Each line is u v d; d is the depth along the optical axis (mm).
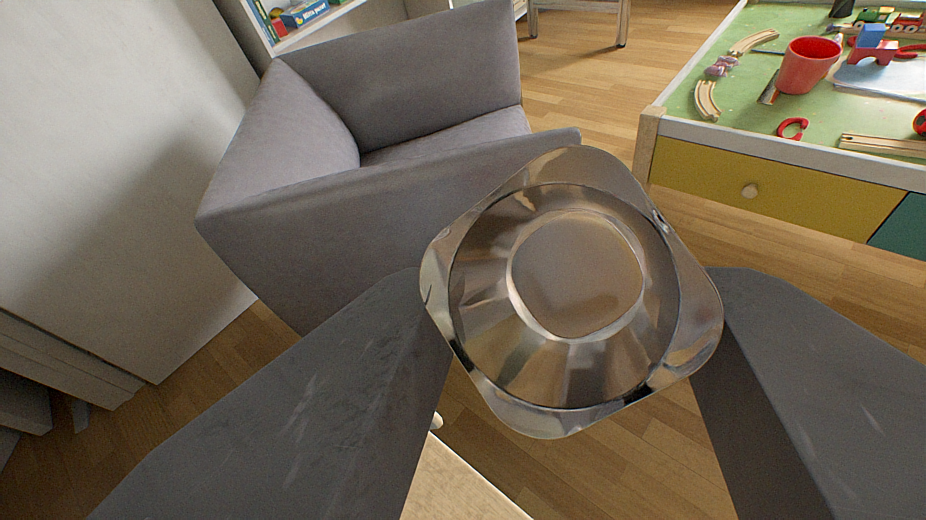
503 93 1191
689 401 1034
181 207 1230
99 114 1007
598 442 1017
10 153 920
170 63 1072
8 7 836
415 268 103
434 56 1059
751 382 63
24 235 991
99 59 968
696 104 1025
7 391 1316
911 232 836
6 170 925
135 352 1297
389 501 69
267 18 1141
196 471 59
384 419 67
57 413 1417
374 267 806
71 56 931
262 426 64
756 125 947
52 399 1461
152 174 1140
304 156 886
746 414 64
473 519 389
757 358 64
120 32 976
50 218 1015
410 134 1168
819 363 62
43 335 1144
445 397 1171
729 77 1085
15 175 939
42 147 954
